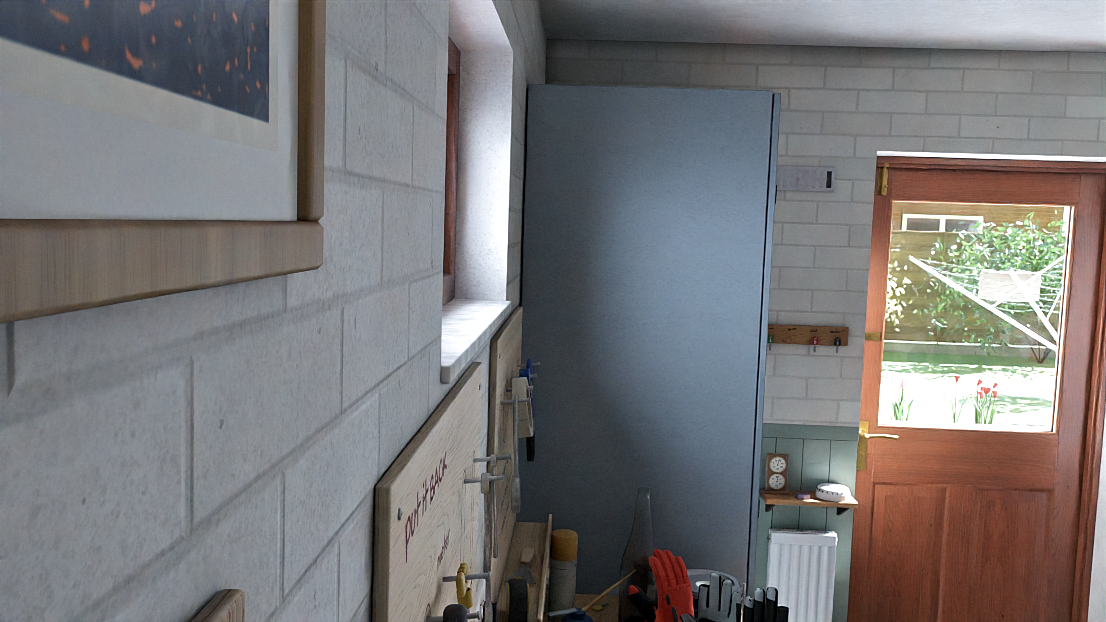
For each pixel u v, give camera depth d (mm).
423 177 853
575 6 2667
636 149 2209
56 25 241
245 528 423
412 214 805
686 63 3135
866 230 3163
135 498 317
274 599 469
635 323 2246
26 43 228
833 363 3207
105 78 266
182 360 350
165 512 340
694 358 2248
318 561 548
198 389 365
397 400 769
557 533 2001
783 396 3223
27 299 221
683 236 2223
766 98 2189
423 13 824
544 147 2216
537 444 2280
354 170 598
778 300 3194
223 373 390
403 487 736
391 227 719
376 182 662
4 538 245
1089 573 3427
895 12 2617
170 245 296
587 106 2204
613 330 2249
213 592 389
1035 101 3108
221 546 395
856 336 3196
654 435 2268
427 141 868
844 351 3202
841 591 3274
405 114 758
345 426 599
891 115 3127
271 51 402
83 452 282
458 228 1830
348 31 571
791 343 3190
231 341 398
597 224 2228
